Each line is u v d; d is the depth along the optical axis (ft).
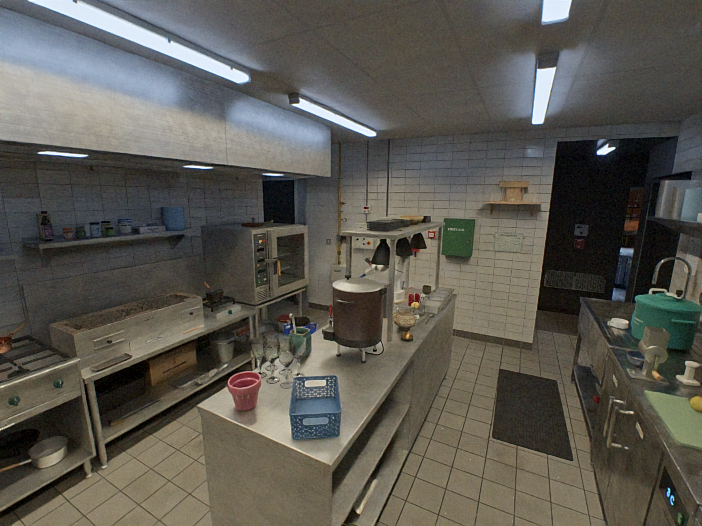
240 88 7.810
